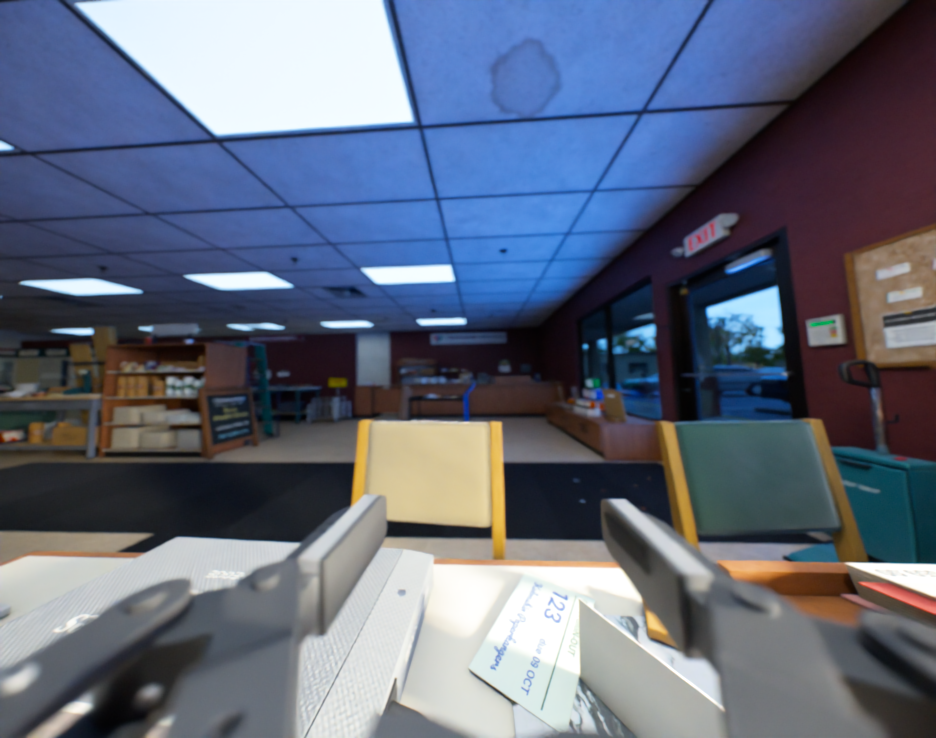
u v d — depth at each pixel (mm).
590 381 3547
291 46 1139
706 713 147
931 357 1004
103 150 1629
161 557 306
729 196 1789
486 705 193
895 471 915
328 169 1804
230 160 1717
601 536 1336
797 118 1403
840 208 1250
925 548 877
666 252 2395
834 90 1257
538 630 246
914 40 1027
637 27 1093
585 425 2916
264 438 3781
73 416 5870
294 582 53
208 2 1003
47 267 3238
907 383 1071
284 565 58
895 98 1078
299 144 1609
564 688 200
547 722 181
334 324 6825
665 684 163
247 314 5655
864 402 1192
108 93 1309
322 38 1114
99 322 6169
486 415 5472
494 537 674
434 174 1863
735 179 1745
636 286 2914
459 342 7774
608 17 1061
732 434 679
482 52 1169
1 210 2171
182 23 1061
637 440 2529
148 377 3080
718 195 1869
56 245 2730
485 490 702
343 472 2322
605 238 2768
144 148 1619
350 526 74
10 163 1713
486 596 290
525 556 1202
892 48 1081
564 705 190
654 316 2586
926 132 1007
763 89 1341
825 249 1308
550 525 1442
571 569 328
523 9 1034
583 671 206
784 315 1551
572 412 3426
